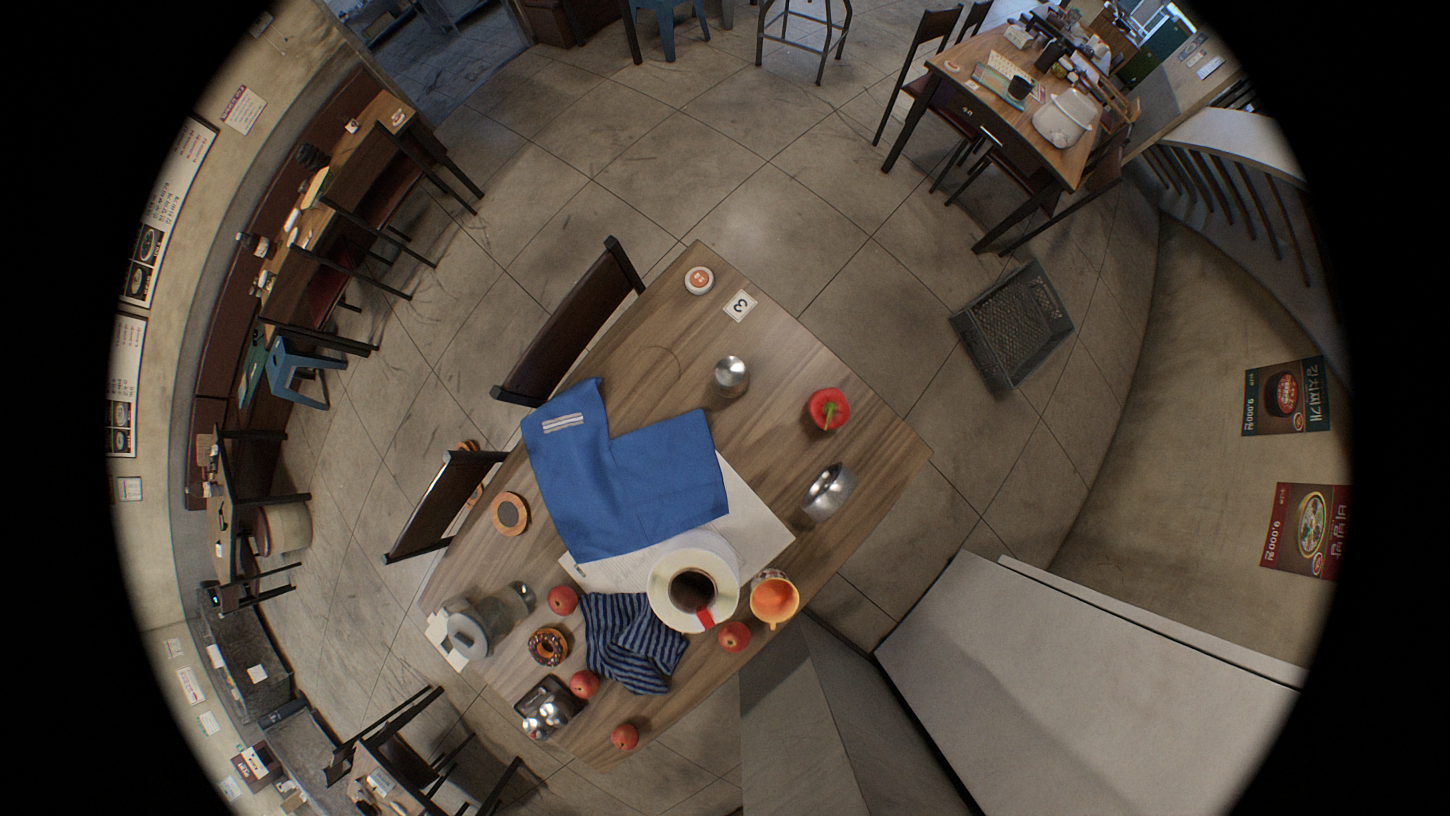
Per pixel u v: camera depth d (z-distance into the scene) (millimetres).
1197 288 1023
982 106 820
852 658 1243
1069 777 351
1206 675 196
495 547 755
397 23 1627
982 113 850
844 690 880
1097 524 1298
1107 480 1379
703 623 605
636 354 769
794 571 755
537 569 754
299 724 1058
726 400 766
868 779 495
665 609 607
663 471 756
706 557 610
